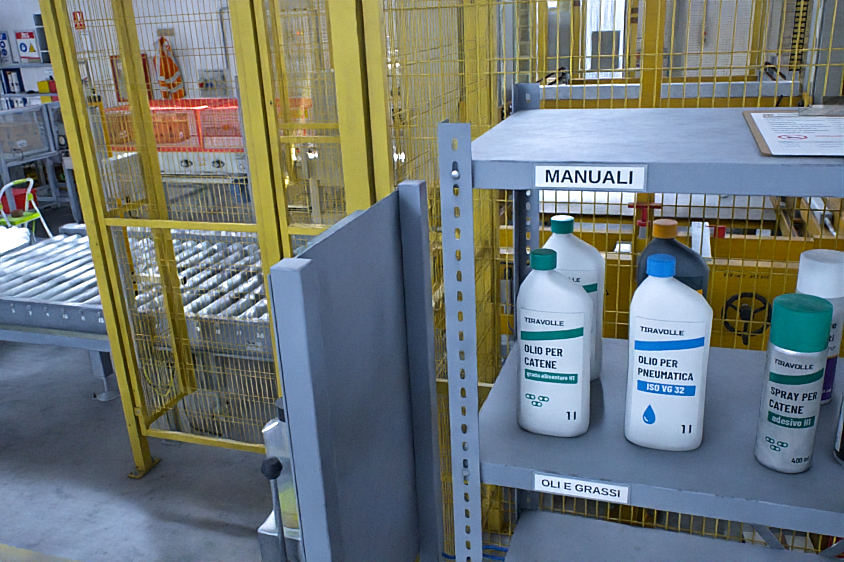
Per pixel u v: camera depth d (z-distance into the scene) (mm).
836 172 703
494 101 2256
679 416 919
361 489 1205
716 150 793
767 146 784
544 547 1330
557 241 1070
